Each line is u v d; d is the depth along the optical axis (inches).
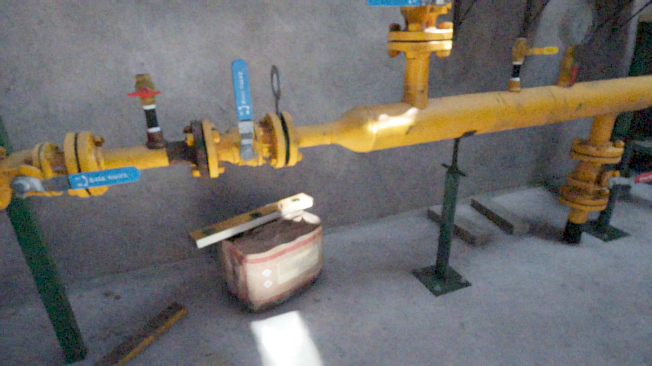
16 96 40.10
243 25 45.86
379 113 35.89
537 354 38.54
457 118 38.68
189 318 44.31
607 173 50.86
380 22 52.23
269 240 42.41
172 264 53.50
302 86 51.38
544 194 73.44
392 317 43.78
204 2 43.44
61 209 45.71
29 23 38.34
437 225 63.20
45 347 40.72
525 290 47.64
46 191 25.58
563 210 67.19
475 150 67.53
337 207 60.79
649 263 52.29
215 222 53.83
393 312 44.53
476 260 53.79
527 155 73.09
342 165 58.29
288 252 43.35
